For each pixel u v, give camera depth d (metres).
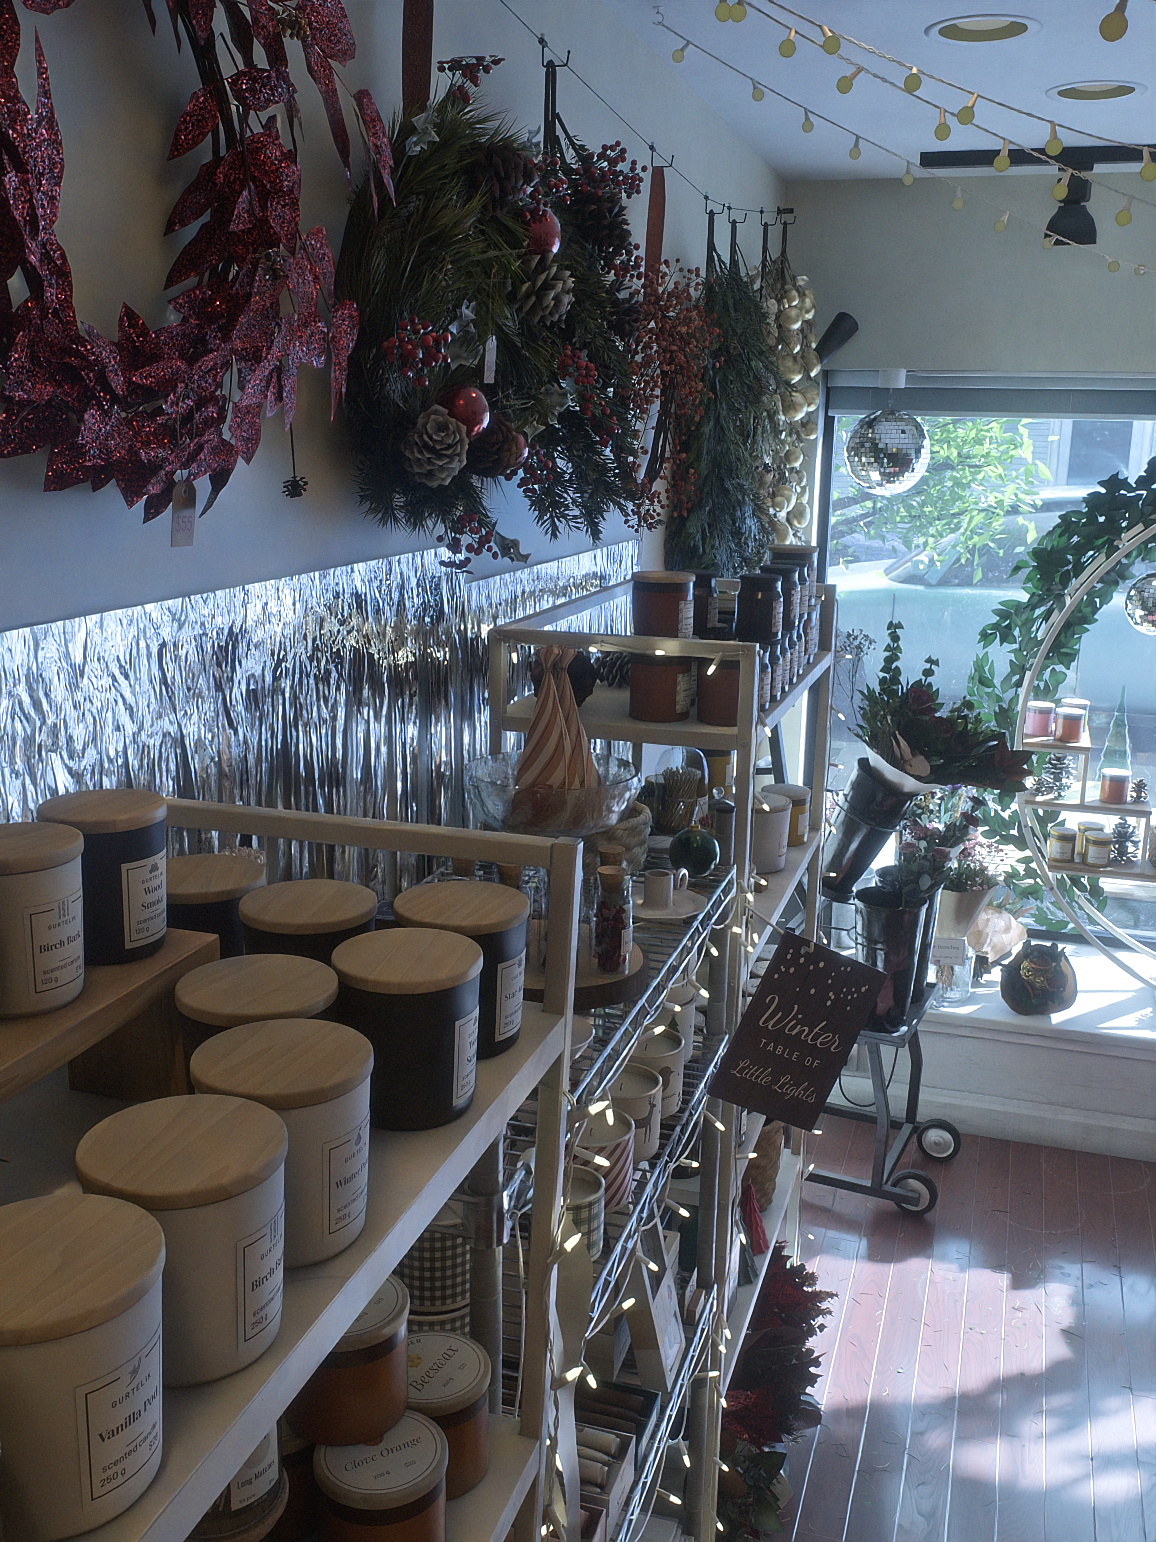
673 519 2.949
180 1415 0.567
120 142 1.137
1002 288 3.793
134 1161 0.577
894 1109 3.810
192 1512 0.539
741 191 3.364
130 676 1.198
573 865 0.935
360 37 1.504
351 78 1.493
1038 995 3.708
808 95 2.880
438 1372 0.983
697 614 2.055
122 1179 0.563
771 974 1.720
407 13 1.527
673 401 2.920
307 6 1.155
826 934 3.636
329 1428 0.905
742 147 3.332
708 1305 1.944
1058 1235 3.295
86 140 1.097
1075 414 3.868
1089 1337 2.925
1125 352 3.740
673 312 2.589
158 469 1.086
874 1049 3.296
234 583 1.361
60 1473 0.493
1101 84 2.766
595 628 2.529
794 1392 2.441
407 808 1.770
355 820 0.983
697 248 3.000
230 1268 0.575
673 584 1.859
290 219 1.245
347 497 1.570
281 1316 0.631
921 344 3.883
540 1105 0.978
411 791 1.811
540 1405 1.028
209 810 1.007
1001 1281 3.113
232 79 1.171
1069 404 3.868
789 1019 1.742
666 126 2.684
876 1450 2.589
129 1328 0.498
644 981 1.419
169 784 1.266
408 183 1.431
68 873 0.698
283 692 1.449
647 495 2.678
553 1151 0.982
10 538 1.056
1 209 0.929
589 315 1.953
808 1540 2.376
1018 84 2.752
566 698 1.607
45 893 0.688
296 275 1.209
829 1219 3.345
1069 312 3.758
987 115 3.029
